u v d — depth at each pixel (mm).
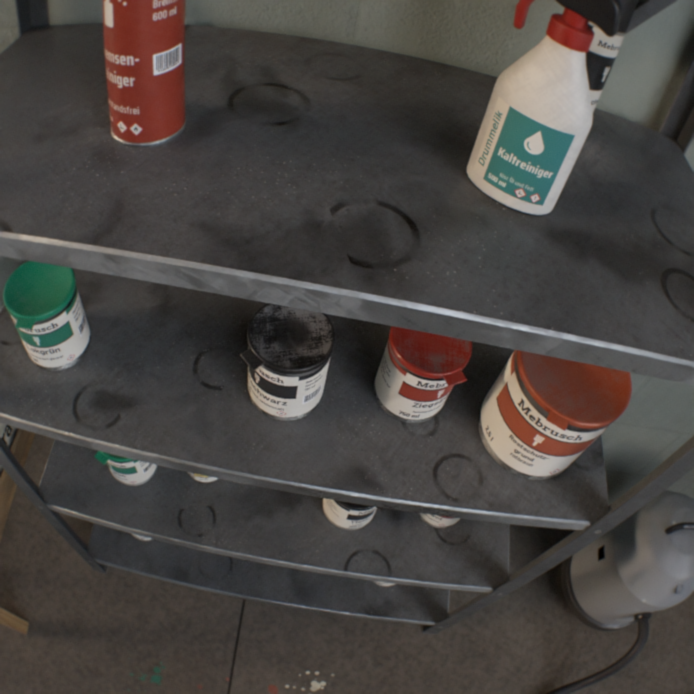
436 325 438
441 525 1080
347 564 1025
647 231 533
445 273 448
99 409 722
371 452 748
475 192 516
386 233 464
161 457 701
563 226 509
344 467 730
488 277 453
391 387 745
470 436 783
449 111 597
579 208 531
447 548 1068
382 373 758
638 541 1240
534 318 435
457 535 1087
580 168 577
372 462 740
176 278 429
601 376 676
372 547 1051
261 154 503
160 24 400
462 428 789
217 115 532
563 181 481
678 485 1580
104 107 523
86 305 815
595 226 519
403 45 685
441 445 769
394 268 442
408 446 761
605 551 1323
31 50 596
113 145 487
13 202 430
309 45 649
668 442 1377
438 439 773
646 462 1472
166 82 449
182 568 1338
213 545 1007
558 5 600
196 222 442
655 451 1420
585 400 651
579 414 638
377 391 788
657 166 622
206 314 838
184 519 1027
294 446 737
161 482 1061
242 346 815
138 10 380
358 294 423
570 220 517
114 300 828
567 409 640
